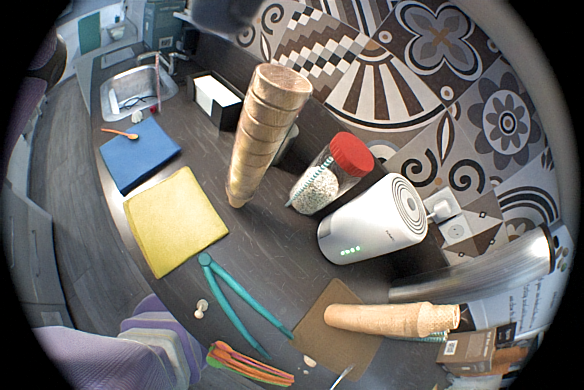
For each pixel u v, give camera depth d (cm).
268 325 29.3
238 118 50.2
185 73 53.9
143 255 25.3
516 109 10.3
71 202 65.7
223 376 68.7
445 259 36.6
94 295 53.3
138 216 27.4
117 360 8.6
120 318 57.8
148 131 35.6
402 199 26.7
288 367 25.3
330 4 23.4
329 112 41.3
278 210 43.2
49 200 49.0
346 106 38.3
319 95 41.0
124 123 34.0
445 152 27.6
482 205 24.7
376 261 48.4
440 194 32.1
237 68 49.4
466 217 29.1
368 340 34.1
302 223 44.2
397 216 23.9
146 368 12.1
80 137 84.7
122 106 48.4
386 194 25.8
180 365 34.3
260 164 23.0
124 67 41.9
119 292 66.5
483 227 25.8
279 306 32.2
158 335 37.8
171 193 33.1
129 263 79.7
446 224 33.6
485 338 22.5
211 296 28.0
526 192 13.6
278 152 44.1
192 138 42.2
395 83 27.7
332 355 29.3
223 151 44.5
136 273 79.5
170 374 27.9
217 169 41.3
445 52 16.5
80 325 33.0
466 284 22.8
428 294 31.7
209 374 65.9
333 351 30.0
